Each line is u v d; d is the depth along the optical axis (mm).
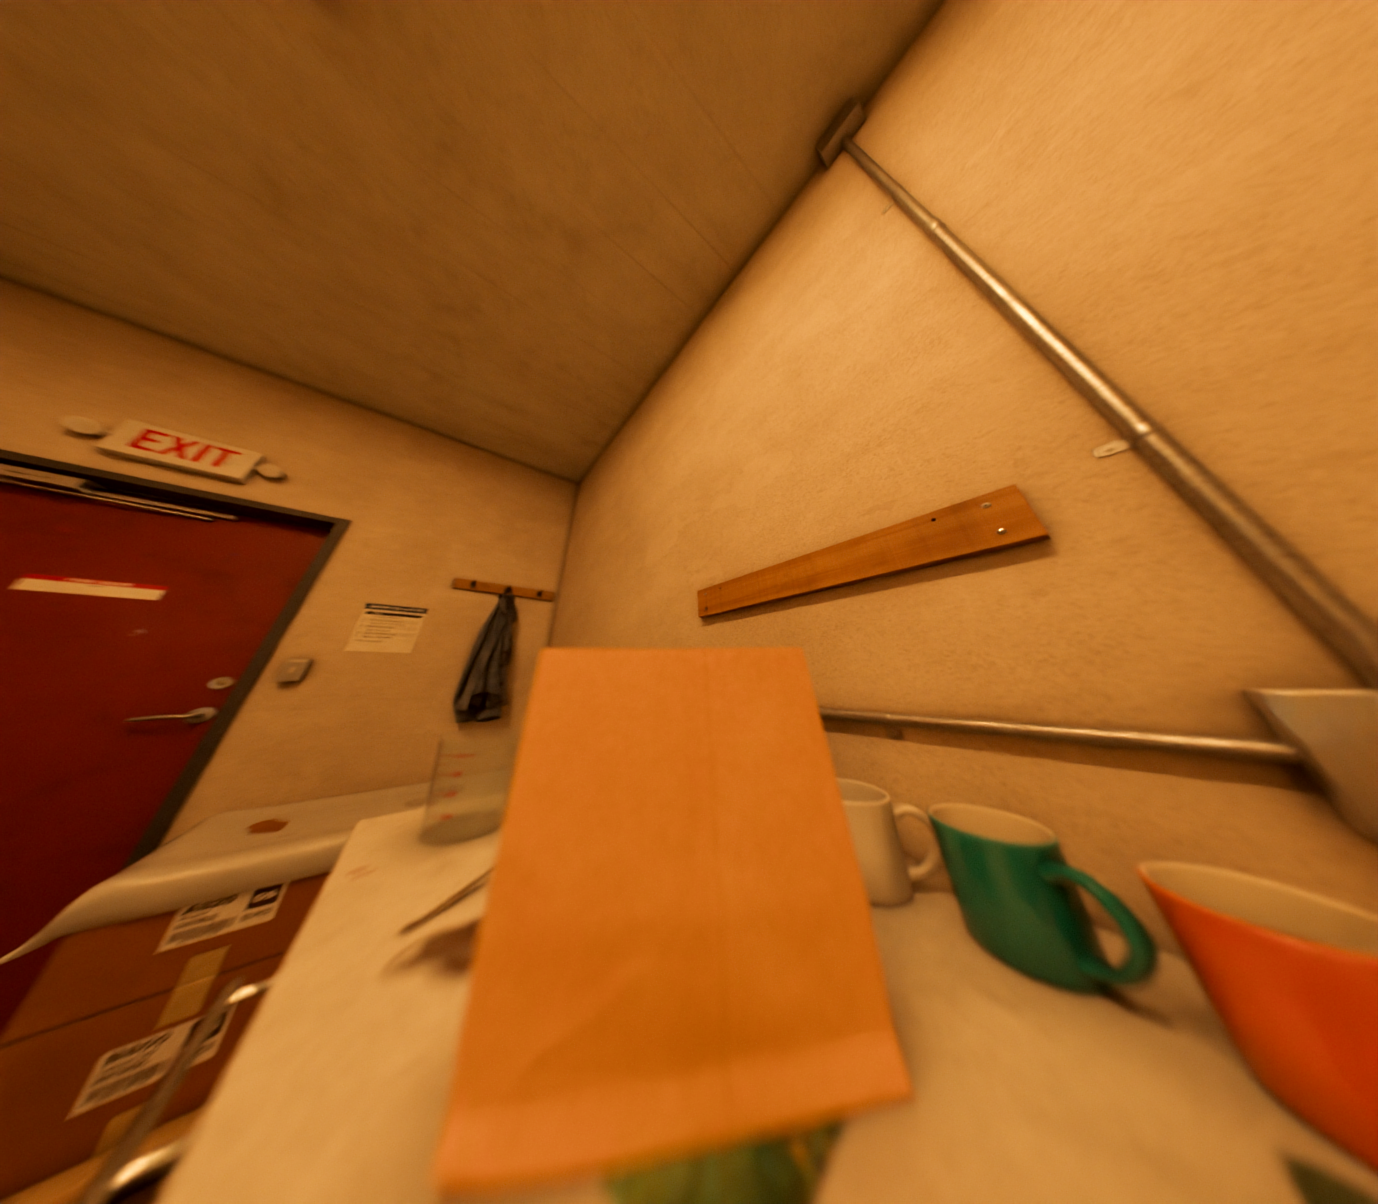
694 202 957
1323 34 280
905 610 416
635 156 872
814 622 515
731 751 201
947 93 597
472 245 1049
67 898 859
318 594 1299
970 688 345
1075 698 288
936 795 343
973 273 451
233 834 815
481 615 1626
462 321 1271
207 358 1368
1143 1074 153
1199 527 262
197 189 926
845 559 482
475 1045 132
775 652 243
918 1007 184
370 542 1466
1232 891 185
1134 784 253
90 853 898
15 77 753
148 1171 170
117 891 611
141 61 735
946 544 384
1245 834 216
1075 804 272
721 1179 121
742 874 170
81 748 946
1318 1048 132
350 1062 159
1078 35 441
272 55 728
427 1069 156
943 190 546
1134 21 394
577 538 1927
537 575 1883
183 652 1113
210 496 1215
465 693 1359
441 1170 118
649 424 1443
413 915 259
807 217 866
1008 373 397
